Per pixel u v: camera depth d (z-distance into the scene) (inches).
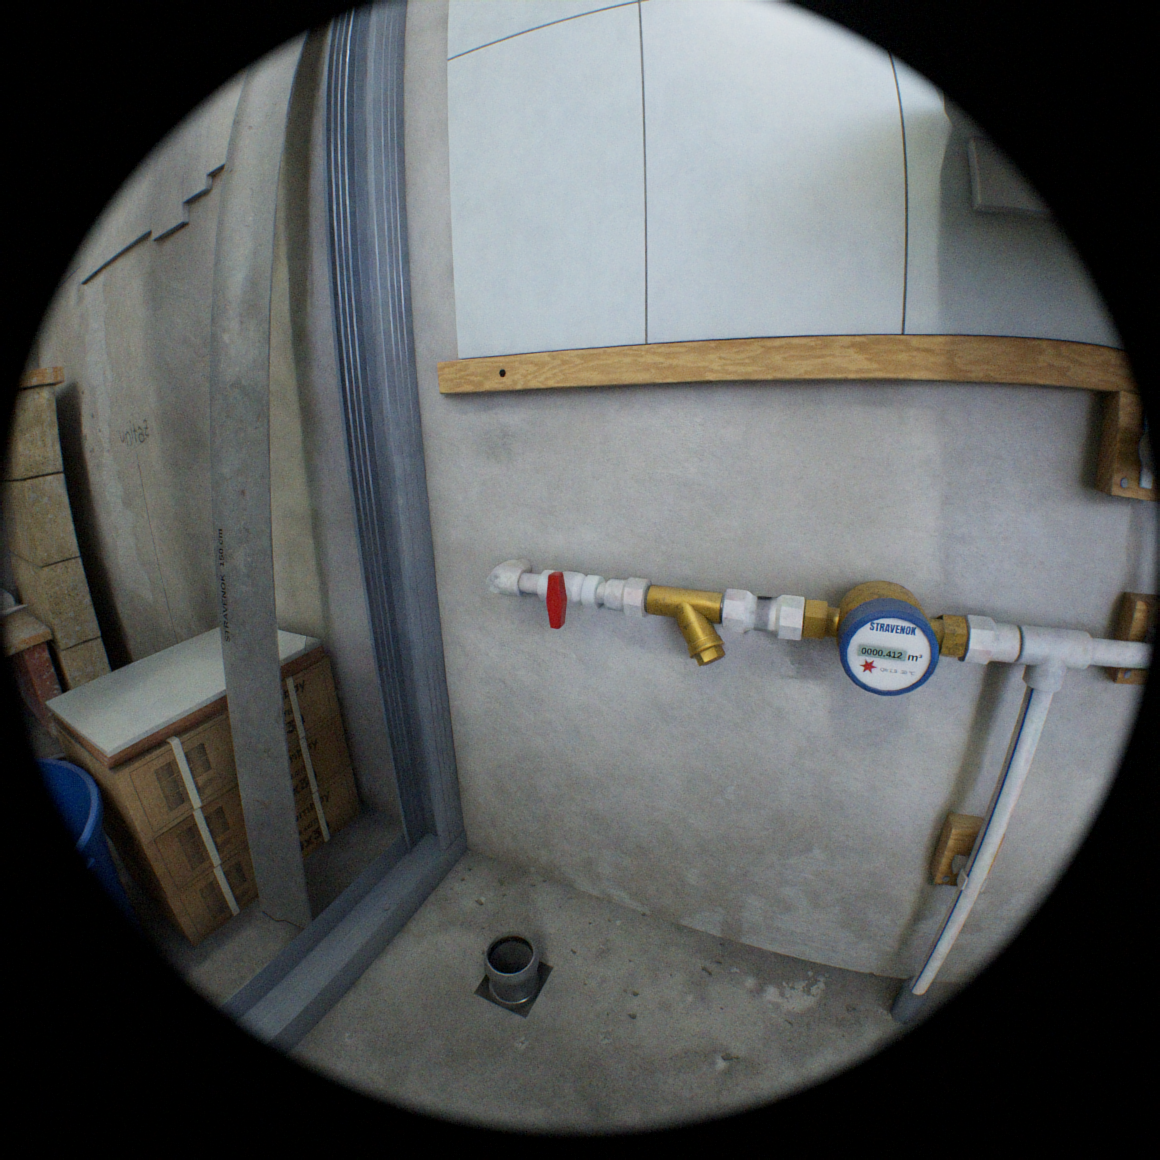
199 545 32.79
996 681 15.36
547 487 20.52
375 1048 17.40
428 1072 16.61
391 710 26.17
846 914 19.66
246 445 19.81
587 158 16.22
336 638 28.60
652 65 14.55
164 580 36.44
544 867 26.32
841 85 12.61
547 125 16.43
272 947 21.60
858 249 13.79
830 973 20.21
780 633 15.63
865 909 19.24
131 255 29.42
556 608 17.72
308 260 22.81
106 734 18.33
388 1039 17.88
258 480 19.84
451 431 21.77
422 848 28.42
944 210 12.54
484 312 19.26
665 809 22.08
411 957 21.82
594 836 24.24
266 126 17.95
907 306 13.66
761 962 21.18
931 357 13.40
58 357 38.24
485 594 23.23
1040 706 13.04
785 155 13.86
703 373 16.16
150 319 29.66
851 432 15.55
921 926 18.34
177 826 20.28
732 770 20.23
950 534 15.02
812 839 19.50
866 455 15.53
